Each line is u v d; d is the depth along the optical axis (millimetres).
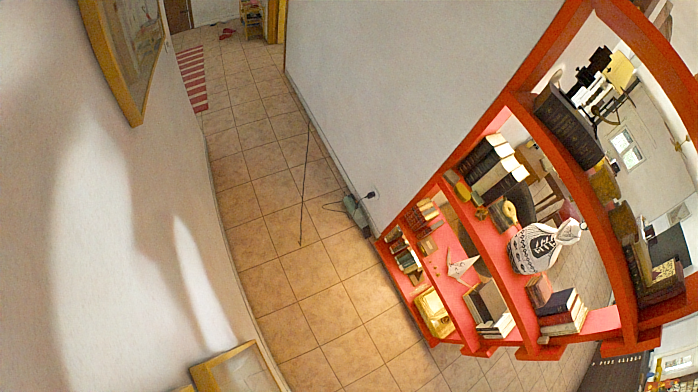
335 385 1215
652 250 1799
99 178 271
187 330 451
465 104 723
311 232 1683
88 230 212
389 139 1217
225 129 1944
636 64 1143
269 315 1350
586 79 382
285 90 2352
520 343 752
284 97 2292
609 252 337
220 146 1848
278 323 1339
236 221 1588
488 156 764
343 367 1286
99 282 205
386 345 1408
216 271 978
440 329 1442
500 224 814
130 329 237
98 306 181
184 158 1003
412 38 792
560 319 567
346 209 1831
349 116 1516
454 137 829
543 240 619
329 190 1877
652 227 2002
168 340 342
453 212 2054
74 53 145
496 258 768
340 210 1816
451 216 2027
